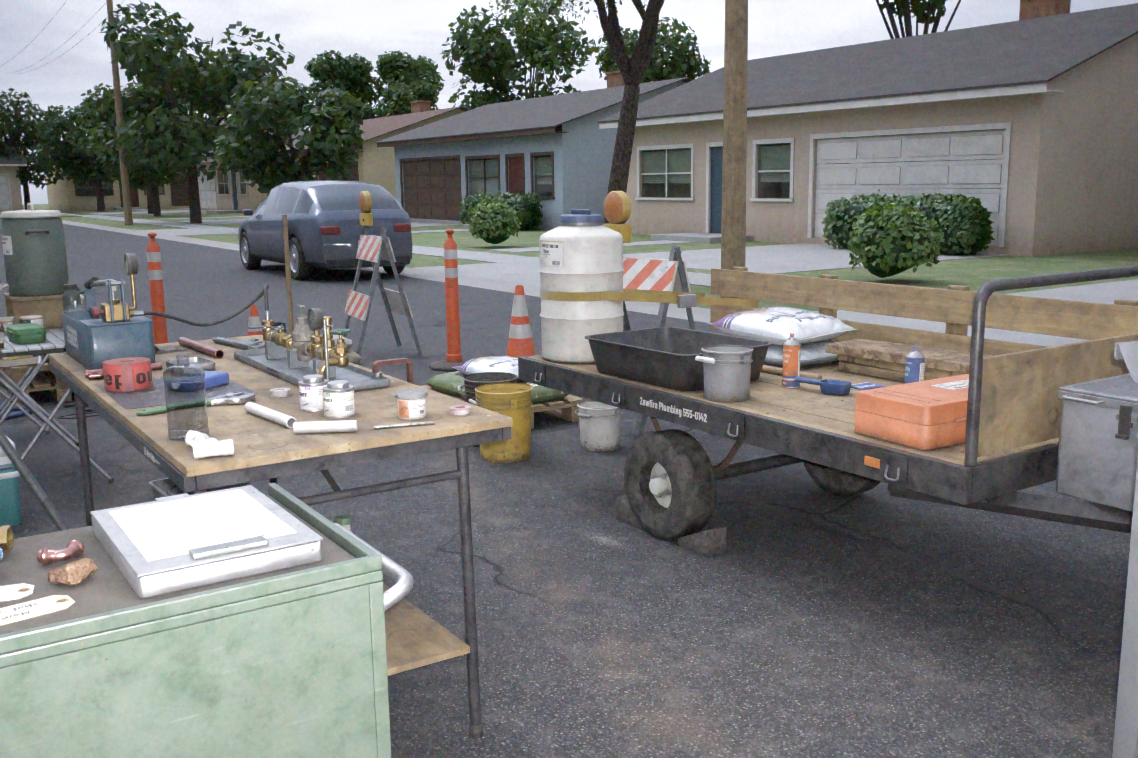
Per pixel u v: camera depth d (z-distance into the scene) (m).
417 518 4.596
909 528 4.374
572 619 3.515
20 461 3.830
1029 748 2.685
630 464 4.364
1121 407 2.885
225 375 3.028
